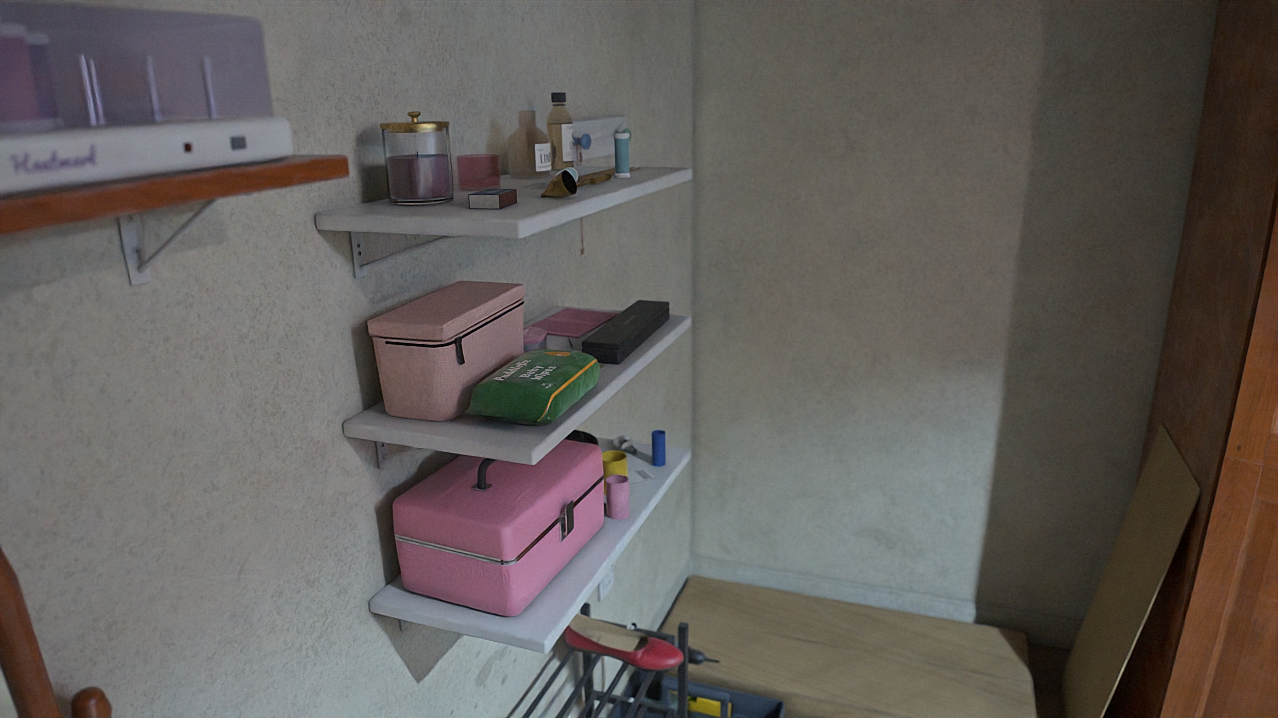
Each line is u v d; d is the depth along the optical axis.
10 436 0.646
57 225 0.474
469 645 1.394
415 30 1.096
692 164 2.328
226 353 0.852
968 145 2.080
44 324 0.665
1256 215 1.472
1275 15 1.437
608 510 1.326
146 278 0.750
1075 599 2.337
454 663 1.353
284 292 0.922
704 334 2.482
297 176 0.654
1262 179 1.455
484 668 1.452
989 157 2.071
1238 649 1.594
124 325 0.736
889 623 2.370
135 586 0.770
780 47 2.162
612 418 1.930
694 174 2.345
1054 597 2.357
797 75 2.169
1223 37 1.732
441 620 1.079
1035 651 2.367
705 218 2.373
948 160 2.107
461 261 1.261
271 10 0.859
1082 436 2.197
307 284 0.955
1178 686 1.690
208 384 0.834
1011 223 2.100
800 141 2.219
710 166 2.322
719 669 2.196
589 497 1.229
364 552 1.103
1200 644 1.641
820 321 2.350
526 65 1.388
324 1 0.931
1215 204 1.714
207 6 0.783
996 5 1.962
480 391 1.012
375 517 1.119
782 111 2.211
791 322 2.379
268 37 0.860
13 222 0.448
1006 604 2.413
